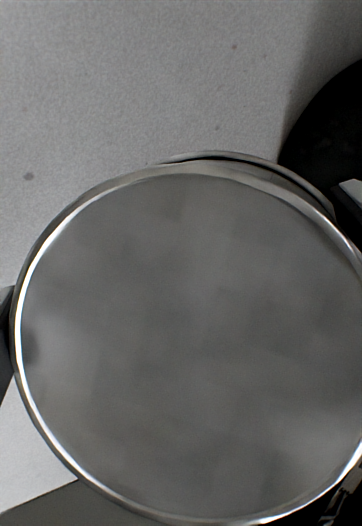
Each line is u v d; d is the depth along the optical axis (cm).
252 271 8.8
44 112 14.5
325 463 9.3
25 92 13.9
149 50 15.3
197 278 9.0
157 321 9.3
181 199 8.8
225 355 9.2
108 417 10.0
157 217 8.9
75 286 9.5
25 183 15.4
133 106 16.0
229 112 18.4
